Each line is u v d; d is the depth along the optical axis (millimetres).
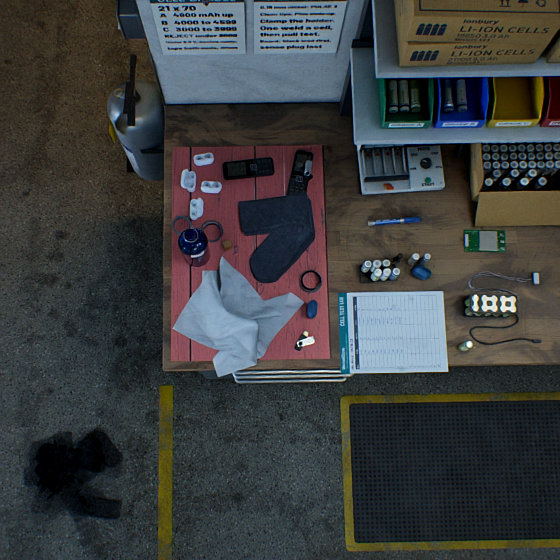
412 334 2045
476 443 2862
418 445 2858
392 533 2795
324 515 2817
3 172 3068
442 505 2816
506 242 2098
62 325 2948
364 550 2792
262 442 2867
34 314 2955
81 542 2790
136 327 2949
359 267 2081
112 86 3145
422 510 2812
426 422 2875
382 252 2089
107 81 3150
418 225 2105
